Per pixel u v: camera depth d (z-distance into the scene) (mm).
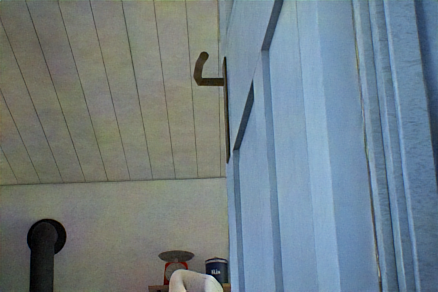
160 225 5742
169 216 5759
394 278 1001
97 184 5859
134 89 4831
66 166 5653
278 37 1501
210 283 4395
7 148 5426
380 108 1067
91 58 4557
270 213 1532
